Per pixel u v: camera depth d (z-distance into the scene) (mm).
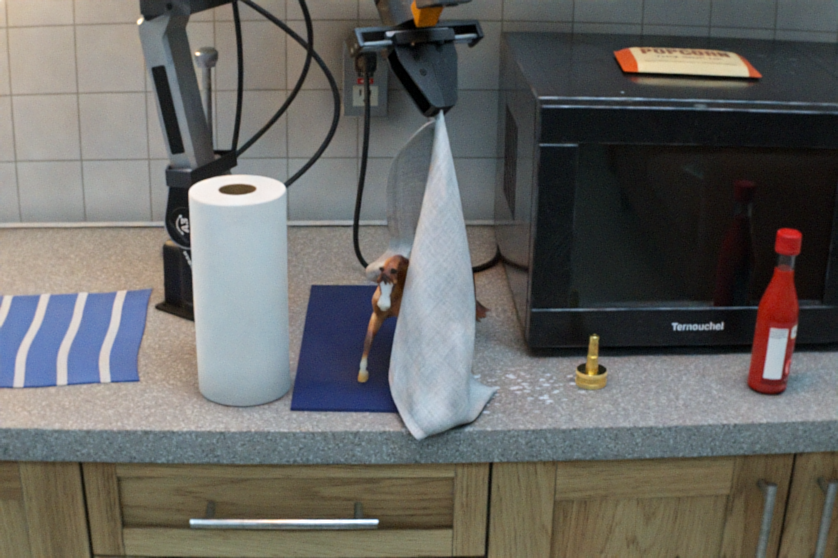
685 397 1441
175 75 1535
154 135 1880
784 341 1417
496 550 1474
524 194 1552
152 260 1802
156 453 1365
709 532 1491
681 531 1488
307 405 1405
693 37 1788
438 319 1351
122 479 1429
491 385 1466
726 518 1477
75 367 1484
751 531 1485
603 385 1460
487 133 1903
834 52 1740
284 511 1452
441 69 1356
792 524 1485
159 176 1903
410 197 1421
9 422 1357
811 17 1859
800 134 1444
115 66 1840
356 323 1607
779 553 1500
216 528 1398
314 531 1454
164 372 1481
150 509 1444
